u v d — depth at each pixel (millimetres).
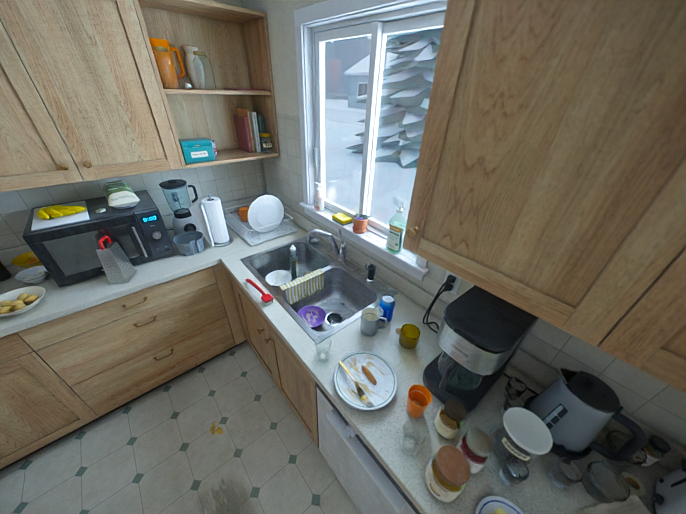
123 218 1330
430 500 671
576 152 455
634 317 464
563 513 658
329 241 1710
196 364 1847
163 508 1303
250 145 1814
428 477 675
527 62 464
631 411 776
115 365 1480
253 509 1311
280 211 1810
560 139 465
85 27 1075
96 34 1101
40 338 1203
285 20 1348
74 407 1436
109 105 1216
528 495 685
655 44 358
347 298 1546
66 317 1232
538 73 458
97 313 1308
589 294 502
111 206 1422
